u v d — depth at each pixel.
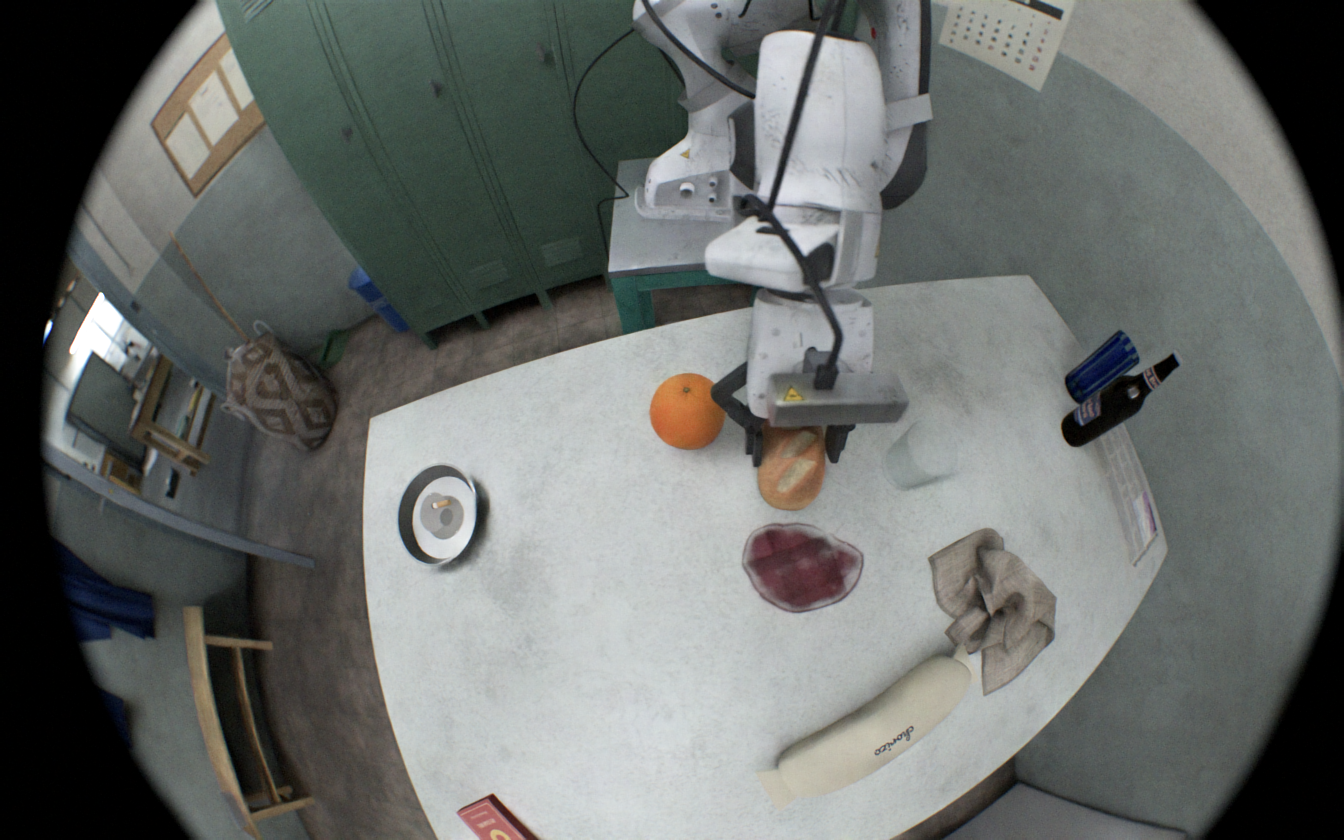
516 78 0.607
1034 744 0.562
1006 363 0.446
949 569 0.319
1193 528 0.230
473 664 0.279
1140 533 0.309
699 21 0.267
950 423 0.400
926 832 0.554
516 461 0.376
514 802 0.210
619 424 0.396
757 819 0.215
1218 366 0.167
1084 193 0.348
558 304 1.468
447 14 0.352
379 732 0.679
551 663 0.287
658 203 0.540
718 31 0.283
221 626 0.528
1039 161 0.412
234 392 0.663
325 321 1.358
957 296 0.504
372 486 0.356
